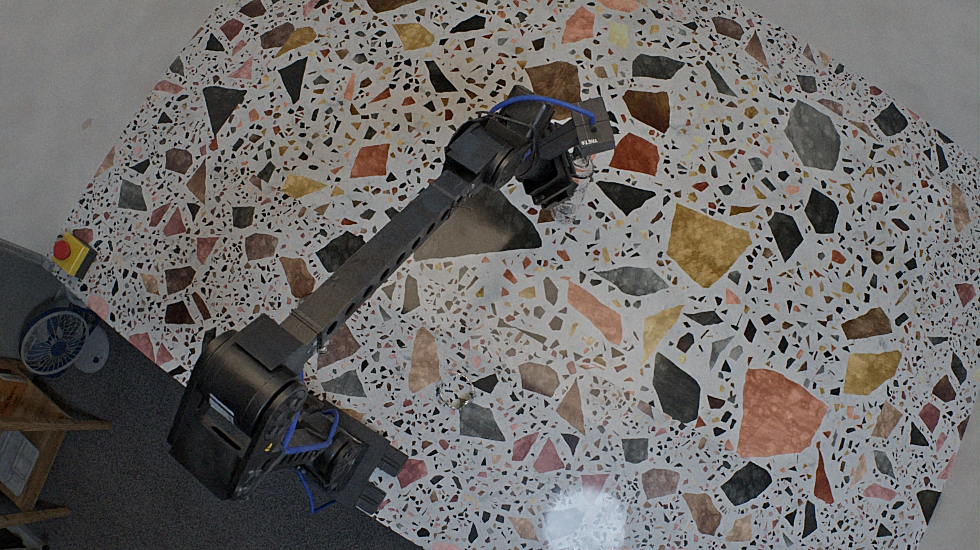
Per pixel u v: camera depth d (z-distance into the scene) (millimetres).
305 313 540
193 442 498
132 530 1848
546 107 755
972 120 1087
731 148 1171
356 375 1079
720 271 1115
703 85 1202
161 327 1100
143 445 1918
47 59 899
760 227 1134
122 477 1890
